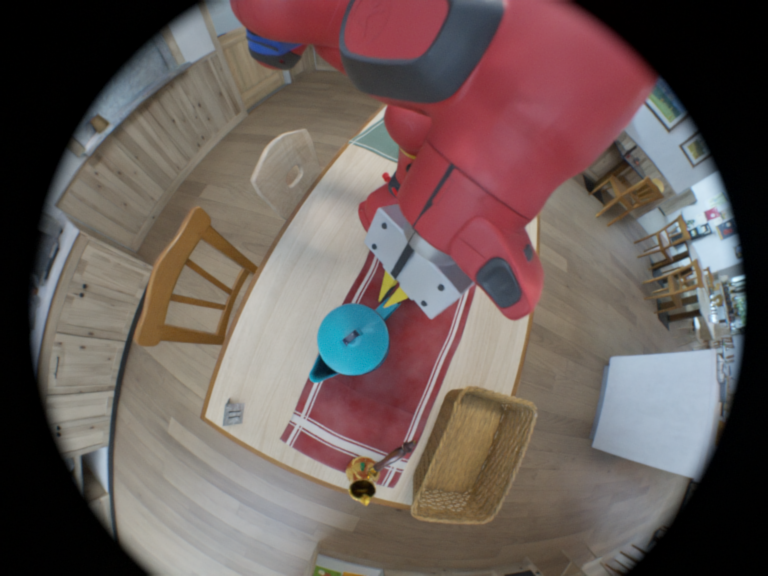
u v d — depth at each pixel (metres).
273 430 0.436
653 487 1.070
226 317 0.650
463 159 0.080
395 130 0.255
